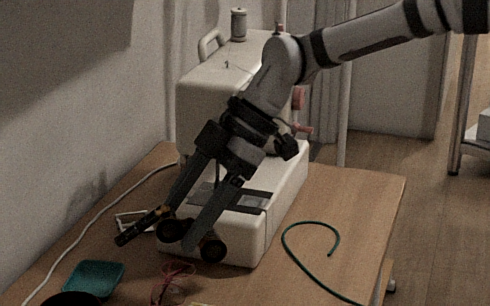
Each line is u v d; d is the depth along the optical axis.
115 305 1.050
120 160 1.376
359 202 1.326
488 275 2.541
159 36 1.465
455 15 0.879
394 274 2.534
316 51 0.948
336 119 3.424
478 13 0.871
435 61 3.387
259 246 1.122
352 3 2.159
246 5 1.953
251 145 0.968
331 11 3.232
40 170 1.124
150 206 1.297
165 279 1.099
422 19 0.891
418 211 2.916
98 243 1.190
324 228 1.245
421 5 0.891
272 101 0.979
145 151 1.475
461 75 3.038
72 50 1.164
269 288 1.093
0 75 1.000
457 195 3.039
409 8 0.896
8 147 1.039
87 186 1.270
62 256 1.148
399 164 3.278
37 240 1.143
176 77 1.573
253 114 0.965
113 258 1.153
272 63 0.973
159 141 1.534
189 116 1.085
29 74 1.063
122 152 1.379
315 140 3.468
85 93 1.221
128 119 1.384
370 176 1.416
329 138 3.446
